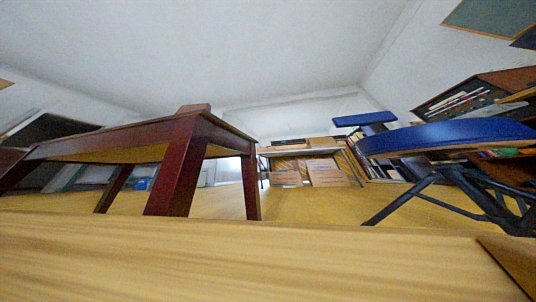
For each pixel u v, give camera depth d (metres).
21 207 0.943
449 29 1.246
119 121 3.228
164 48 1.839
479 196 0.276
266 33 1.690
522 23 0.864
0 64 1.971
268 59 2.076
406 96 1.851
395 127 2.057
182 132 0.251
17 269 0.077
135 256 0.066
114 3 1.350
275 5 1.412
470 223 0.412
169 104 3.256
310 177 1.625
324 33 1.715
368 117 0.615
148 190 1.741
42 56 1.892
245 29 1.635
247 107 3.228
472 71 1.182
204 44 1.803
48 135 3.492
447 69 1.343
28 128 3.249
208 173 2.335
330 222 0.460
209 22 1.547
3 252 0.086
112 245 0.072
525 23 0.855
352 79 2.598
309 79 2.555
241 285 0.051
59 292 0.064
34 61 1.966
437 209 0.562
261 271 0.052
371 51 2.000
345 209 0.610
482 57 1.105
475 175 0.275
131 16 1.463
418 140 0.285
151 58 1.985
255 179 0.437
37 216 0.099
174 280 0.057
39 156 0.404
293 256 0.052
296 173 1.744
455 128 0.261
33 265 0.076
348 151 2.127
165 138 0.262
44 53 1.849
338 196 0.931
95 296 0.060
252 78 2.474
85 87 2.555
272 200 0.874
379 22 1.610
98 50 1.834
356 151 3.042
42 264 0.075
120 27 1.565
